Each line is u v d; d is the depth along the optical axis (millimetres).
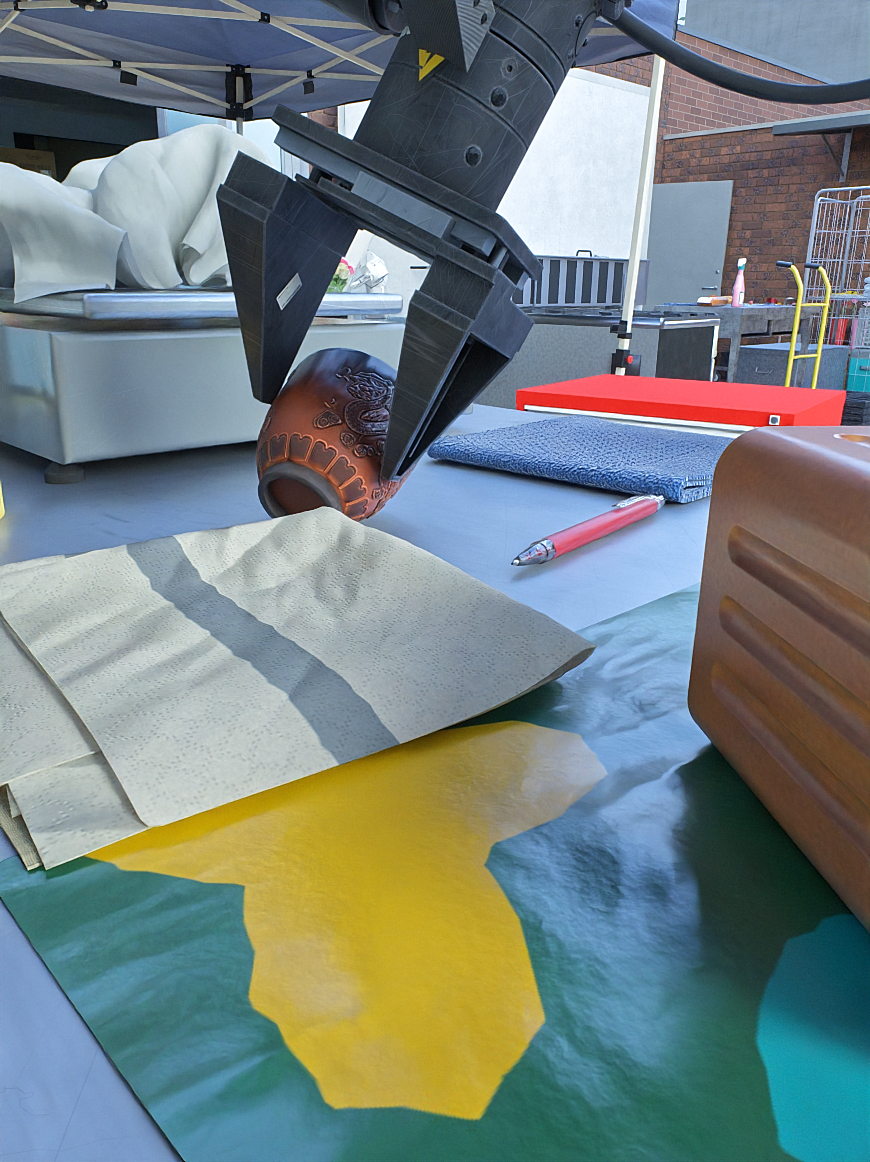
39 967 151
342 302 584
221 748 205
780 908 166
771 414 2176
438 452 575
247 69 5145
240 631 263
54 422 497
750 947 156
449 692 236
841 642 154
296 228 353
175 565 307
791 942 157
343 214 376
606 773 211
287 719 217
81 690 225
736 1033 138
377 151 322
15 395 534
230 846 183
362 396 390
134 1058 132
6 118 8747
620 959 153
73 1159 118
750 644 190
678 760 217
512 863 178
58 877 173
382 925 160
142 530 416
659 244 9997
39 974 150
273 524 336
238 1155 118
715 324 4034
